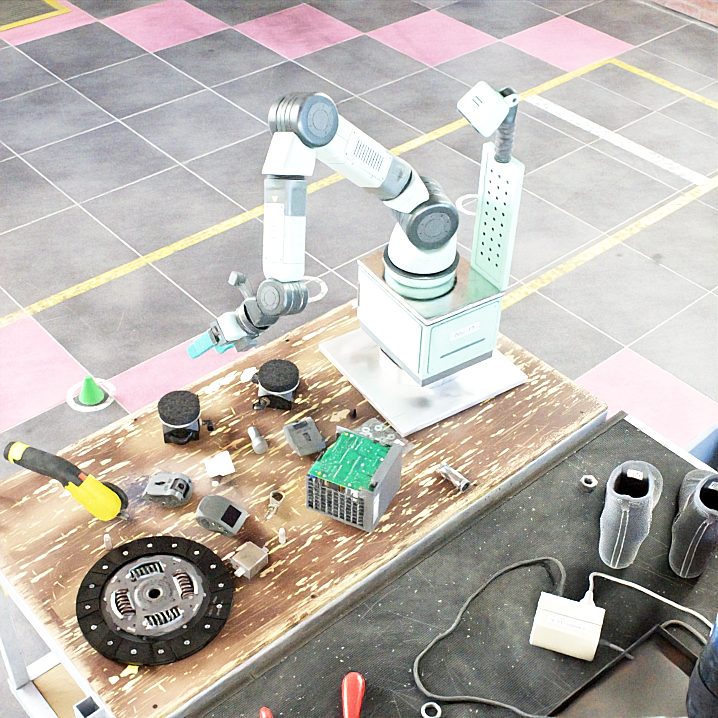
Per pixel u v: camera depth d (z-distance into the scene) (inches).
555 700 72.46
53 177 179.16
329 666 74.06
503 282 88.65
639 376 144.40
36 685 98.61
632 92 207.12
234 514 82.55
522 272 161.75
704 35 227.73
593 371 144.96
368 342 98.71
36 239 165.47
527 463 89.00
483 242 89.26
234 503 83.08
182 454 88.48
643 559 81.75
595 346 148.96
